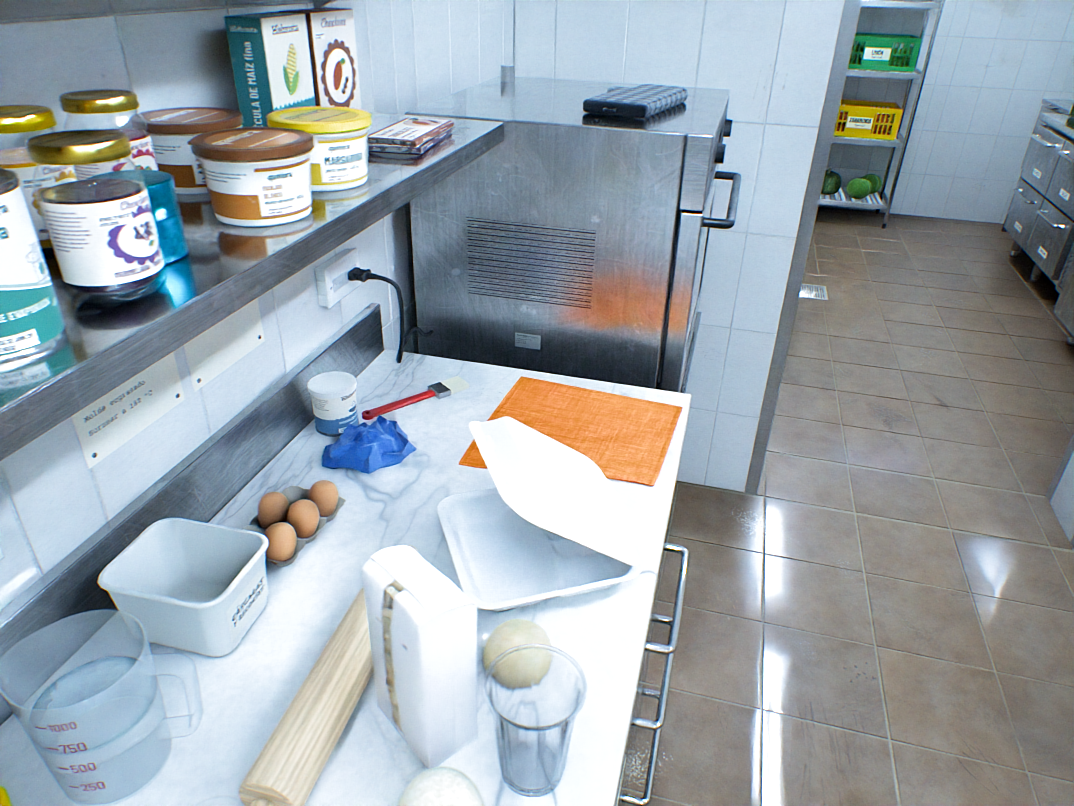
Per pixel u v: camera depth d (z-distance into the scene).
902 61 5.012
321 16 1.023
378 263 1.515
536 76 2.159
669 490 1.151
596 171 1.365
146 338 0.542
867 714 1.870
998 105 5.260
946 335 3.847
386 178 0.919
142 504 0.934
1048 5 4.923
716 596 2.209
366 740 0.771
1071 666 2.016
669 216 1.369
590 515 0.892
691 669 1.978
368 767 0.745
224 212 0.738
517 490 0.861
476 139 1.144
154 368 0.945
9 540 0.783
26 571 0.809
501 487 0.866
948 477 2.760
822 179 2.089
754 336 2.362
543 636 0.839
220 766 0.742
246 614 0.865
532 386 1.421
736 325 2.361
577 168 1.371
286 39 0.944
